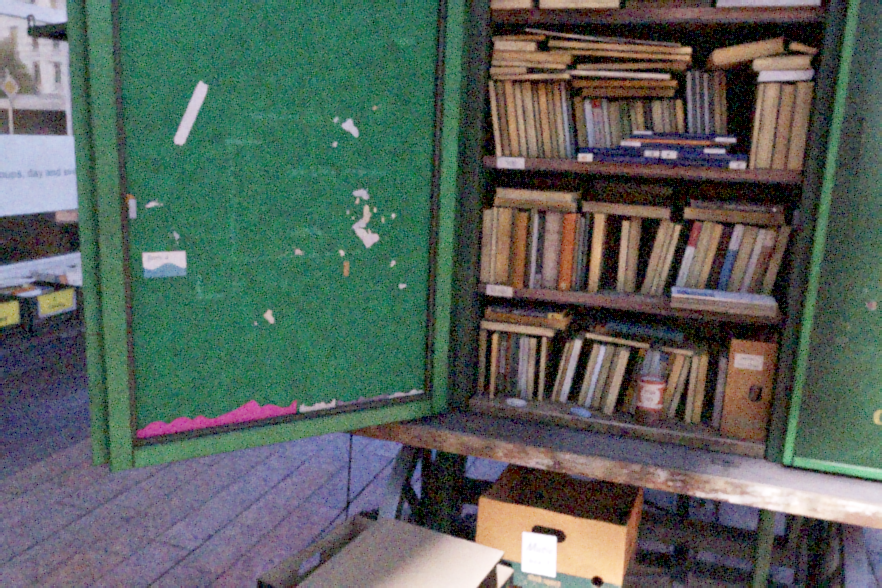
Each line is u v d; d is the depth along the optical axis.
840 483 1.708
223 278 1.643
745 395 1.836
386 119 1.768
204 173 1.578
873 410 1.686
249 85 1.590
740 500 1.704
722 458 1.813
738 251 1.861
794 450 1.757
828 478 1.731
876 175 1.600
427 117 1.823
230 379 1.697
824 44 1.610
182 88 1.523
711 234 1.876
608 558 1.916
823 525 2.400
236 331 1.682
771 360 1.801
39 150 6.214
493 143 2.026
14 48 6.562
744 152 2.114
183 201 1.567
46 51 6.458
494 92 1.901
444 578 1.826
